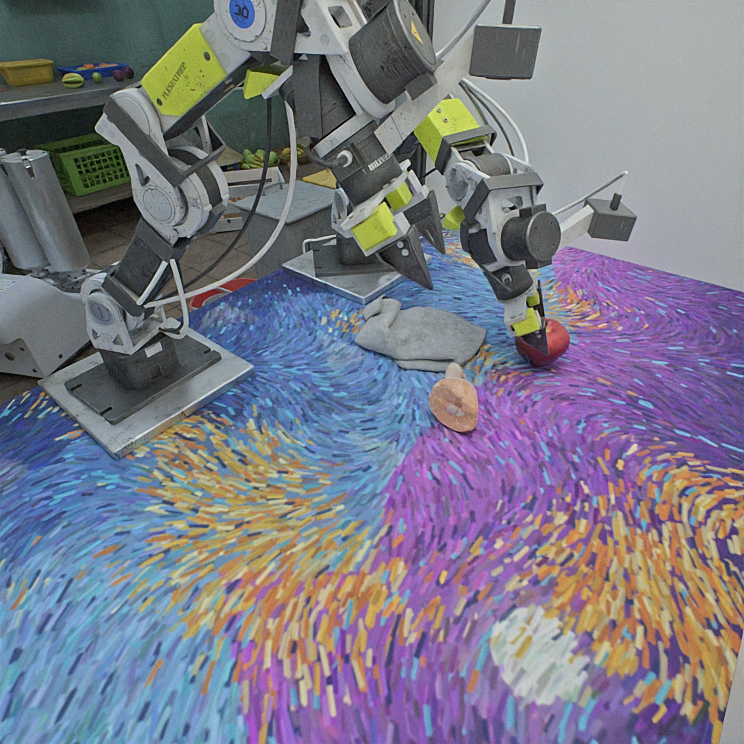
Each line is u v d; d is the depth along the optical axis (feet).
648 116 2.822
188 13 11.122
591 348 2.523
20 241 6.523
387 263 1.358
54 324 6.177
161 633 1.440
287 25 1.128
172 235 1.668
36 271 6.961
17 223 6.403
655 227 3.083
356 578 1.564
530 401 2.211
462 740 1.224
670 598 1.497
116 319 1.969
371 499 1.804
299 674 1.348
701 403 2.182
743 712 1.161
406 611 1.479
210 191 1.603
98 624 1.464
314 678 1.340
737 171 2.686
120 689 1.326
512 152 2.202
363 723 1.256
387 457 1.963
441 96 1.255
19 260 6.666
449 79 1.232
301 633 1.434
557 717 1.259
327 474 1.900
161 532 1.709
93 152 9.290
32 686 1.336
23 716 1.281
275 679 1.339
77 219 10.677
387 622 1.454
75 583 1.566
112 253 9.263
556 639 1.409
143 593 1.537
